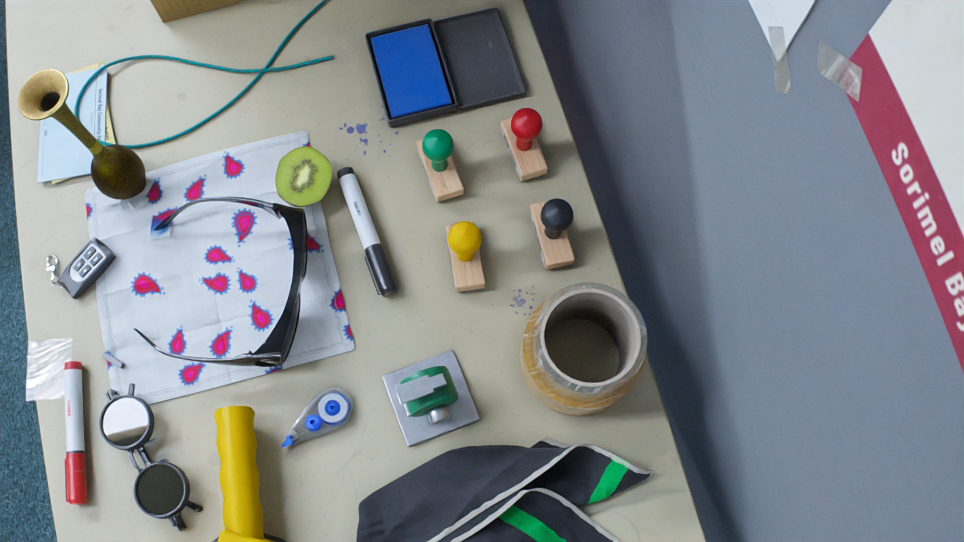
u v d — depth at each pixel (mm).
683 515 725
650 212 799
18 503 1484
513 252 796
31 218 810
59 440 746
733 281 635
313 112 840
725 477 770
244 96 846
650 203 791
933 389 397
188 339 772
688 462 884
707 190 640
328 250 797
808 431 562
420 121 836
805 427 566
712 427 774
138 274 791
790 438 596
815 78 436
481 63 851
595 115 898
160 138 834
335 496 732
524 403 755
